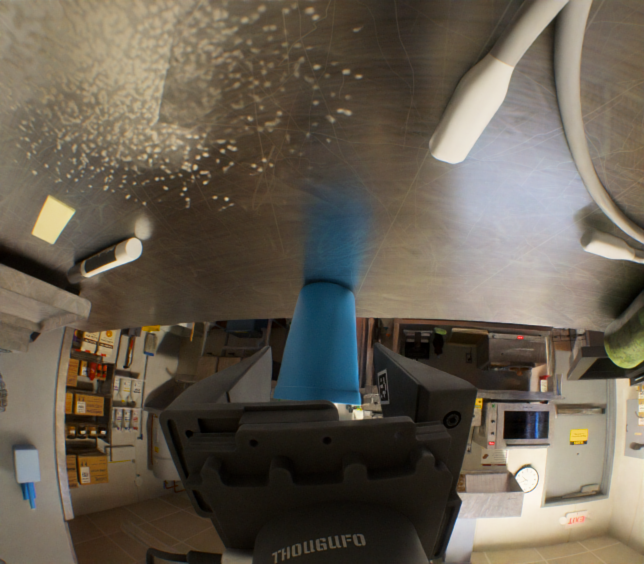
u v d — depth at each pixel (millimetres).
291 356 200
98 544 1137
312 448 68
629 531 1695
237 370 105
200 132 63
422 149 82
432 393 91
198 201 106
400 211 123
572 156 62
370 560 52
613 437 2270
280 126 70
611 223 94
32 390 435
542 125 57
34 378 447
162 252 150
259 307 277
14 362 348
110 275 167
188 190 96
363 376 2362
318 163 92
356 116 68
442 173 94
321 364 190
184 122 55
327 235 148
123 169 65
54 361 554
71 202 65
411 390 105
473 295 218
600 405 2466
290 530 60
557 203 95
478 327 2121
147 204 97
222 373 101
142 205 96
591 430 2442
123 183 74
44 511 385
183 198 101
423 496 75
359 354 2162
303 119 68
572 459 2432
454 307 250
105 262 121
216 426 74
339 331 204
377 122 71
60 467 534
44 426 483
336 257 173
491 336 2170
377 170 96
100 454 1627
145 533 1633
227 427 75
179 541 1832
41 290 117
